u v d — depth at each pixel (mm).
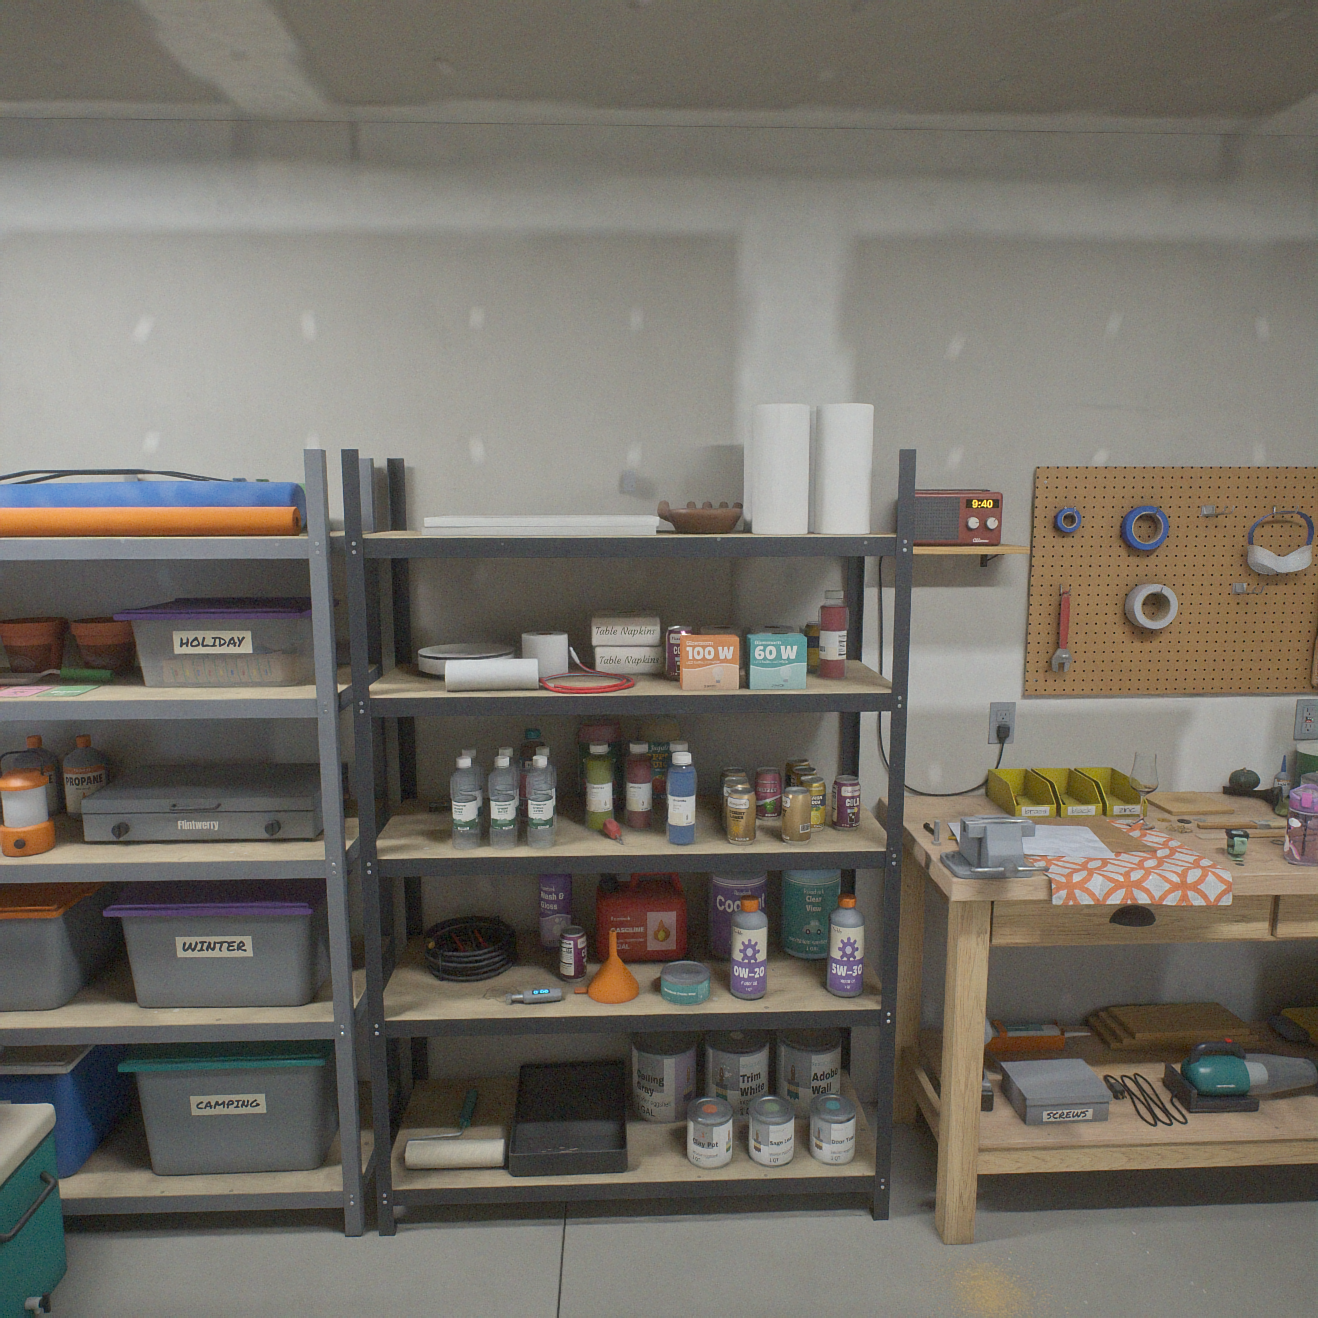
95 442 2465
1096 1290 2138
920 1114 2756
